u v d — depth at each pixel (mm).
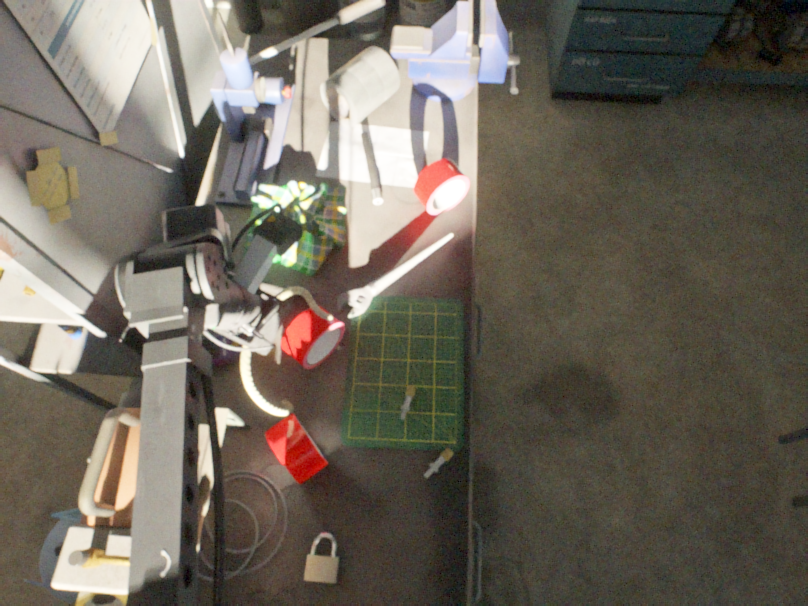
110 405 1645
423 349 984
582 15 1979
